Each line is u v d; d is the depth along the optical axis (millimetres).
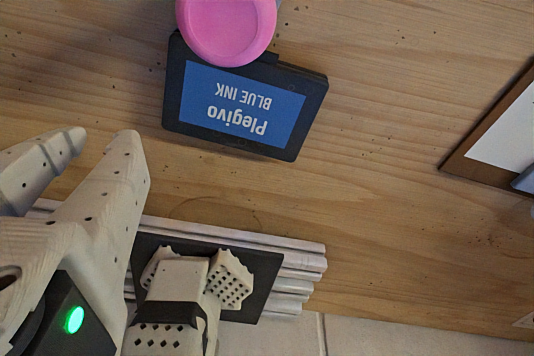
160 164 267
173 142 251
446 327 440
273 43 198
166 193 289
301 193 282
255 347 383
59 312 51
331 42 196
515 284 363
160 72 213
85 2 187
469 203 281
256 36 117
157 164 267
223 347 376
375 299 398
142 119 238
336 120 232
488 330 441
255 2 110
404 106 222
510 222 295
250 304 347
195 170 270
